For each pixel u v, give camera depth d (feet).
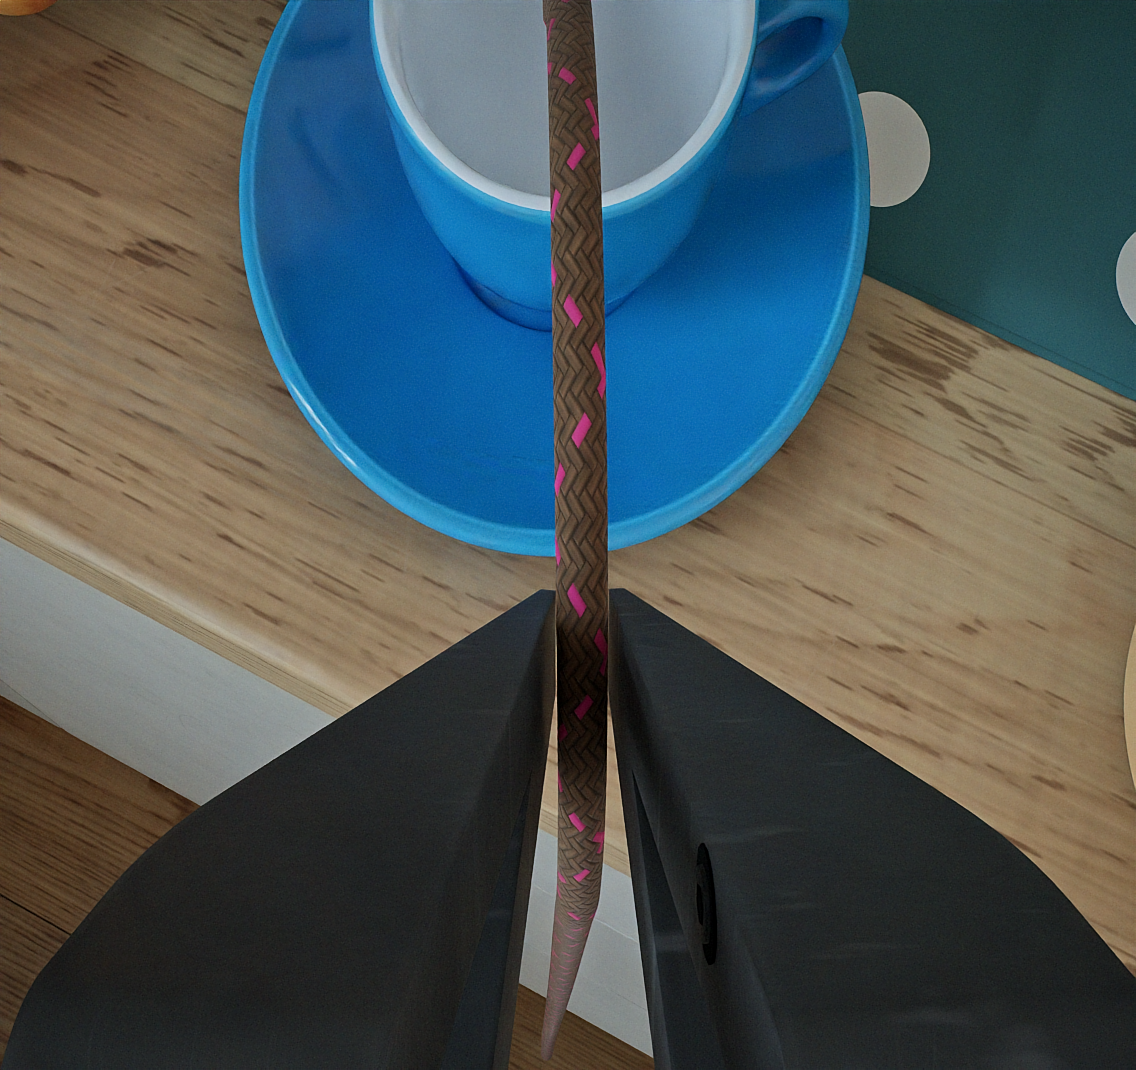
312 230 0.879
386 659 0.860
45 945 3.382
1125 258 0.924
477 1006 0.380
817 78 0.891
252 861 0.287
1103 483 0.888
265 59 0.888
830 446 0.894
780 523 0.882
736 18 0.732
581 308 0.431
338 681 0.857
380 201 0.897
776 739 0.346
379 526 0.880
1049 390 0.904
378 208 0.896
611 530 0.817
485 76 0.876
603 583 0.436
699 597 0.870
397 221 0.897
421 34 0.806
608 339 0.881
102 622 1.405
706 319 0.877
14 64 0.960
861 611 0.868
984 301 0.917
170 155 0.944
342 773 0.328
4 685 2.777
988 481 0.889
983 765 0.845
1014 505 0.885
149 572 0.873
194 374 0.905
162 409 0.899
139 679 1.655
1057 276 0.921
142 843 3.441
